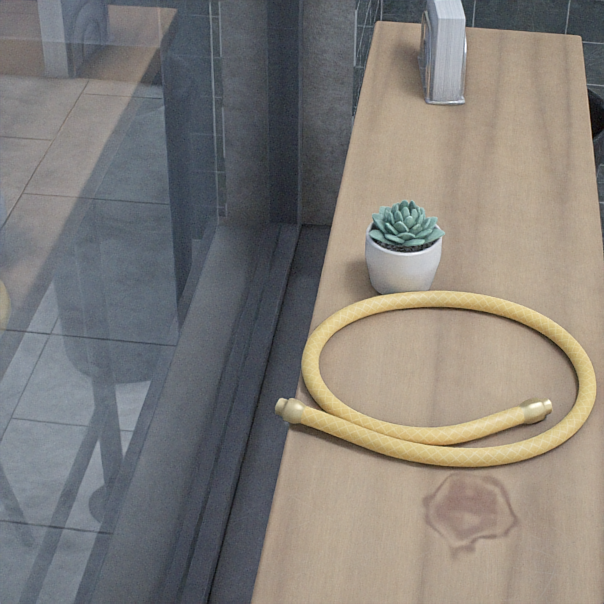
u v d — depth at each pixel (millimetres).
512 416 1199
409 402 1242
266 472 1825
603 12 2642
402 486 1150
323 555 1083
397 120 1698
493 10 2675
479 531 1105
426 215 1511
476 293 1386
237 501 1778
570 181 1576
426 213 1514
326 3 2080
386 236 1332
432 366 1286
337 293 1385
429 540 1097
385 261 1342
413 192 1552
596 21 2656
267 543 1094
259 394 1963
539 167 1603
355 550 1088
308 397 1247
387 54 1859
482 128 1682
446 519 1116
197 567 1644
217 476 1778
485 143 1650
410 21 2718
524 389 1258
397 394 1251
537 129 1682
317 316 1352
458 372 1279
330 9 2085
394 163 1607
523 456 1167
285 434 1889
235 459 1806
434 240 1382
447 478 1157
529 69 1825
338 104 2190
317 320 1346
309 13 2095
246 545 1712
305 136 2237
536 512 1124
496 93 1763
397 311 1360
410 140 1655
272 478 1815
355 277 1409
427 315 1354
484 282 1403
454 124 1690
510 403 1241
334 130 2222
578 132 1677
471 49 1876
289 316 2120
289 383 1983
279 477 1159
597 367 1286
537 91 1770
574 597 1045
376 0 2532
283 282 2152
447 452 1162
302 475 1161
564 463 1174
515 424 1203
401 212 1335
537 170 1597
